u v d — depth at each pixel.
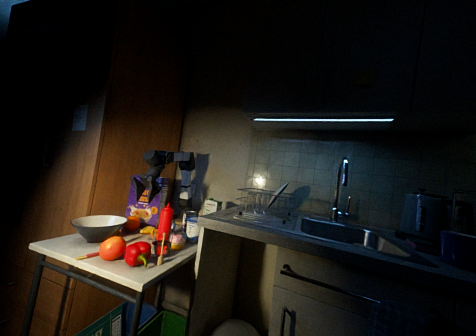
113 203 1.061
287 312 0.639
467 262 0.572
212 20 1.544
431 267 0.544
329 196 1.140
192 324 0.770
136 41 1.092
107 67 0.979
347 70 0.891
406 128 0.989
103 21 1.015
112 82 0.989
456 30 0.779
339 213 1.022
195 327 0.798
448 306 0.517
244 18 1.449
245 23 1.442
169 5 1.649
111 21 0.995
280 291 0.651
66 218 0.981
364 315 0.571
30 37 1.216
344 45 0.905
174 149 1.476
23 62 1.220
